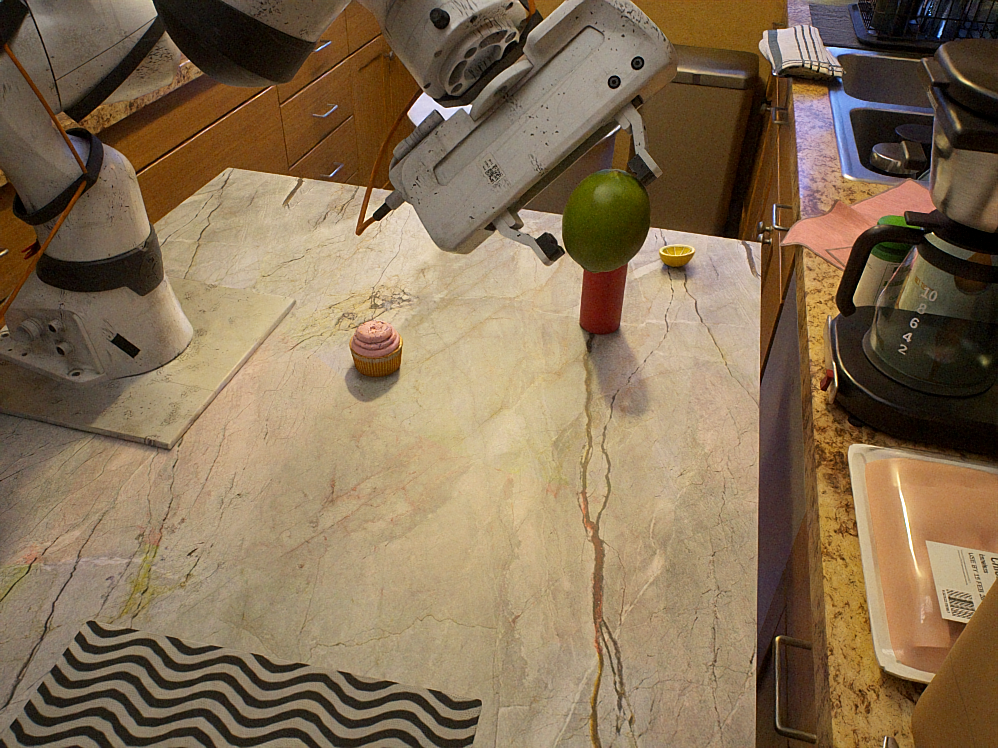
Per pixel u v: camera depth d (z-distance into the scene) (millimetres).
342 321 1022
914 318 780
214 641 655
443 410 890
